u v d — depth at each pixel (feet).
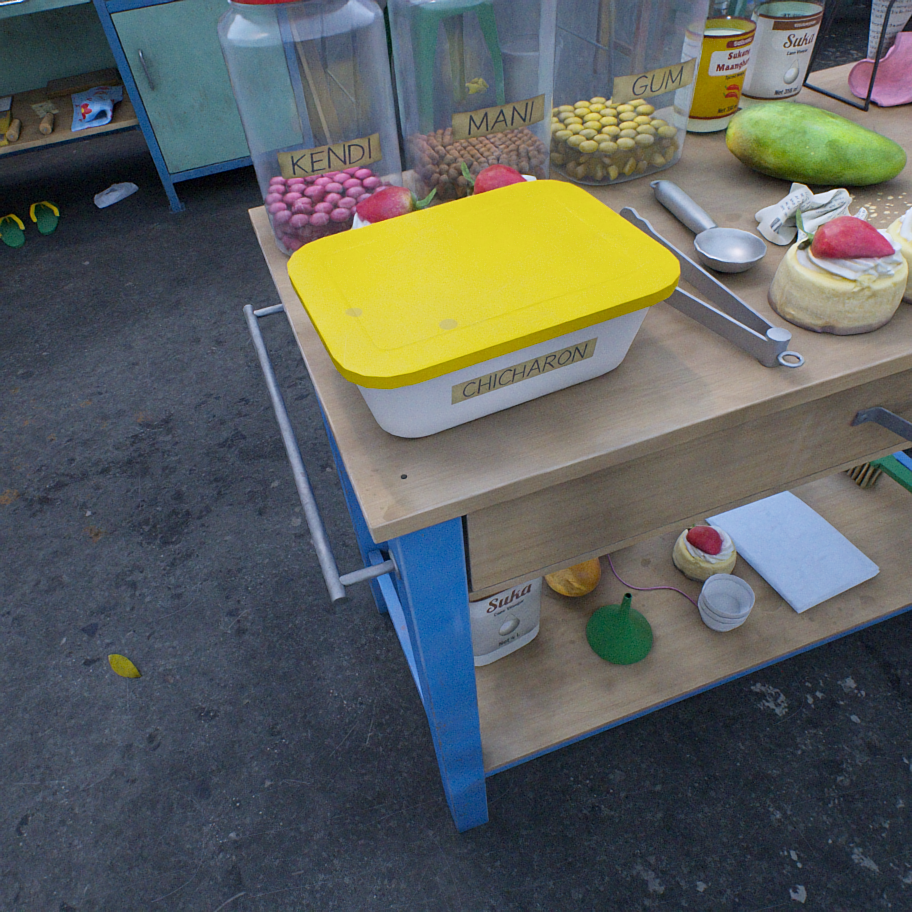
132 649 3.874
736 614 2.767
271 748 3.410
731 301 1.592
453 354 1.223
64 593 4.190
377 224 1.585
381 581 3.316
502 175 1.792
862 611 2.936
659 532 1.790
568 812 3.085
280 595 4.033
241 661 3.758
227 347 5.819
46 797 3.345
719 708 3.342
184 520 4.510
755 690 3.387
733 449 1.625
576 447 1.383
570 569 3.003
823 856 2.879
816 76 2.589
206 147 7.377
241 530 4.405
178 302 6.393
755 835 2.955
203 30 6.653
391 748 3.355
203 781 3.329
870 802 3.002
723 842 2.948
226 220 7.466
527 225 1.524
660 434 1.391
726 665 2.827
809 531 3.186
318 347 1.700
